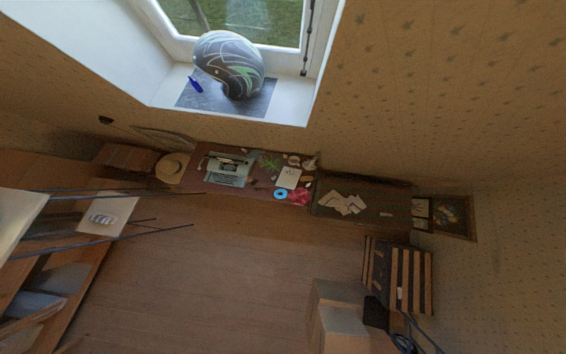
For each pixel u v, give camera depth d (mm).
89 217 967
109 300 1489
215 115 728
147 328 1433
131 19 593
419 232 1610
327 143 877
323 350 981
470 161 838
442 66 335
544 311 801
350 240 1673
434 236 1448
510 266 951
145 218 1704
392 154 902
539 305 819
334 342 975
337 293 1360
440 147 723
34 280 1342
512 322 891
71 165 1481
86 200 1463
